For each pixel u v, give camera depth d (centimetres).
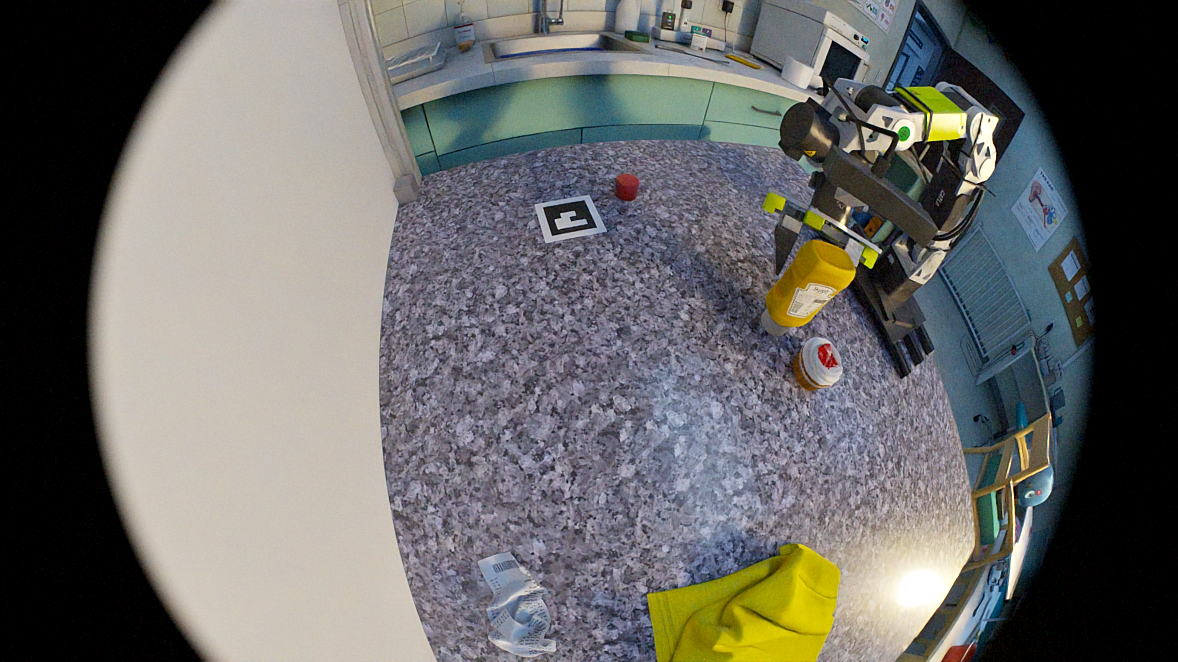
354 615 12.5
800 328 38.3
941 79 71.2
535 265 40.7
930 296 155.7
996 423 99.9
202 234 7.5
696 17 80.9
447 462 28.8
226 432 8.7
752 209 49.6
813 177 26.8
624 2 68.2
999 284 98.6
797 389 34.1
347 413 23.8
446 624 20.3
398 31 58.6
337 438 21.1
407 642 16.0
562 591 23.5
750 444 30.9
